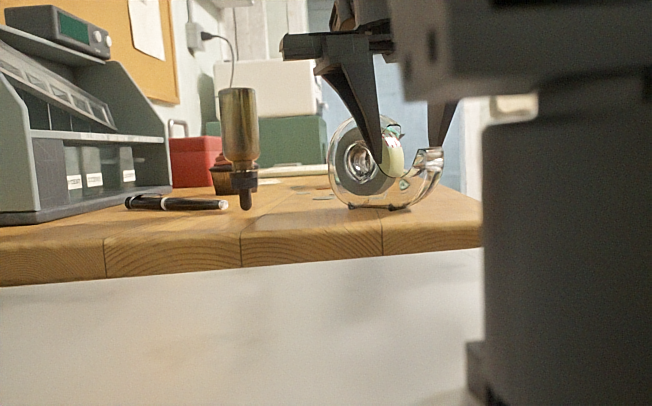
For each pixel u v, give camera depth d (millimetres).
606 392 72
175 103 1502
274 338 155
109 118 715
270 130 1777
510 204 82
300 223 358
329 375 127
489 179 89
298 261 333
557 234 75
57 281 345
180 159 861
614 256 69
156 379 131
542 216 76
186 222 400
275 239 332
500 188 85
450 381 120
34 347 159
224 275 241
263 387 123
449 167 6342
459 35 68
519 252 81
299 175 1036
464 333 150
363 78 348
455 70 69
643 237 67
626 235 68
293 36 355
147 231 362
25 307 205
